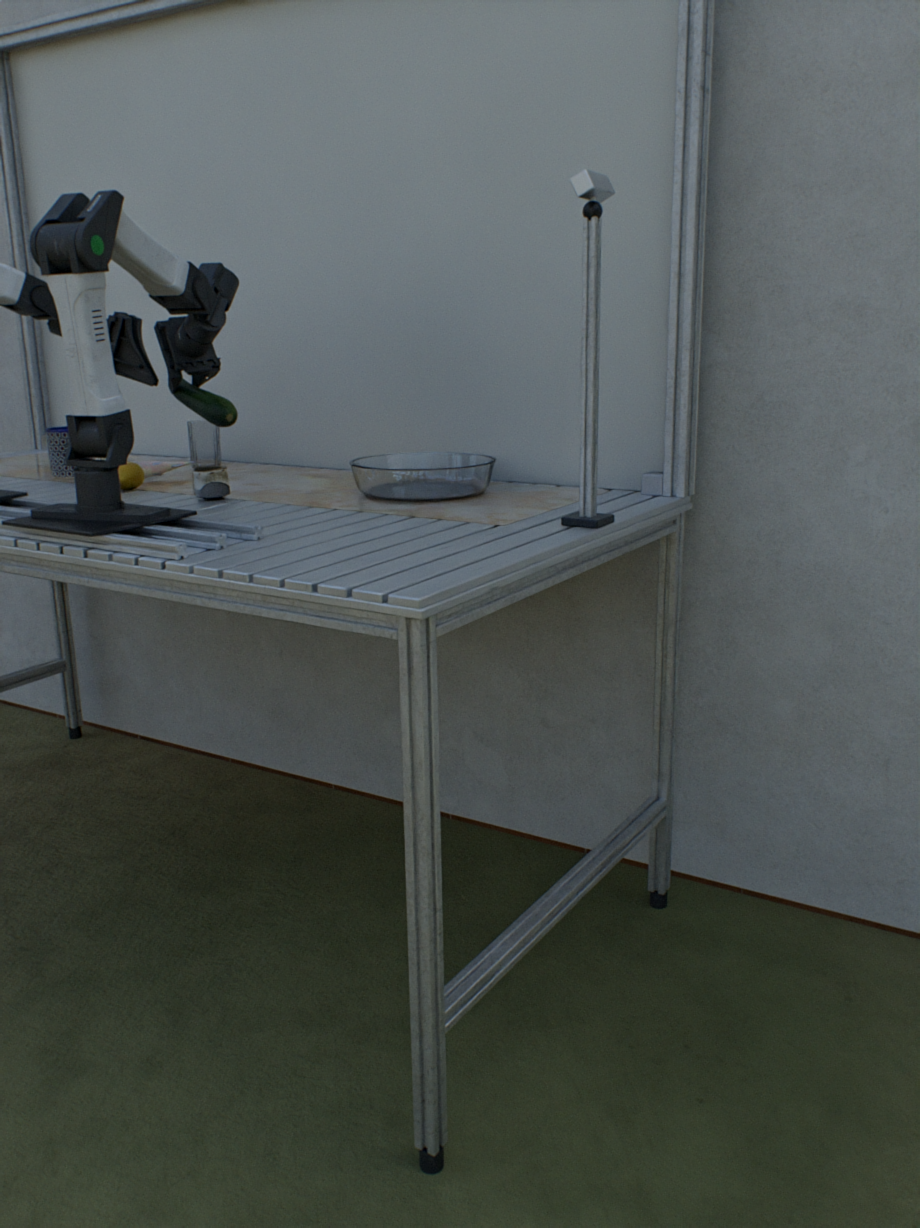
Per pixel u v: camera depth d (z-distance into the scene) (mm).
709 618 1982
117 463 1554
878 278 1703
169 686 2799
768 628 1928
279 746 2640
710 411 1892
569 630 2141
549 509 1728
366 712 2468
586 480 1584
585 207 1482
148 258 1606
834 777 1928
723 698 2004
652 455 1872
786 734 1956
